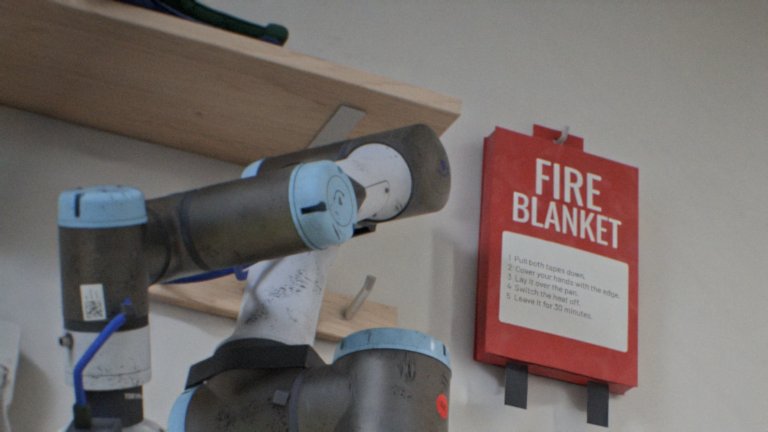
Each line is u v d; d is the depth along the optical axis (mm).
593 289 1758
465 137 1794
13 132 1561
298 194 1233
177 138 1614
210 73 1511
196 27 1469
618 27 1946
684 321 1844
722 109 1976
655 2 1986
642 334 1812
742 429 1830
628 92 1918
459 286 1728
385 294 1686
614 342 1751
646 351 1807
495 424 1693
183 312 1580
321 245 1253
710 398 1825
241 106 1561
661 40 1969
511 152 1770
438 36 1823
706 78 1981
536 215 1756
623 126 1898
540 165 1781
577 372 1720
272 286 1409
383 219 1421
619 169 1828
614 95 1907
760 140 1987
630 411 1772
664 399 1797
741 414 1837
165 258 1260
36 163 1561
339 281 1667
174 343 1566
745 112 1991
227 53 1482
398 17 1808
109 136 1605
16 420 1472
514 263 1726
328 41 1756
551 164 1788
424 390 1292
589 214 1787
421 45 1809
